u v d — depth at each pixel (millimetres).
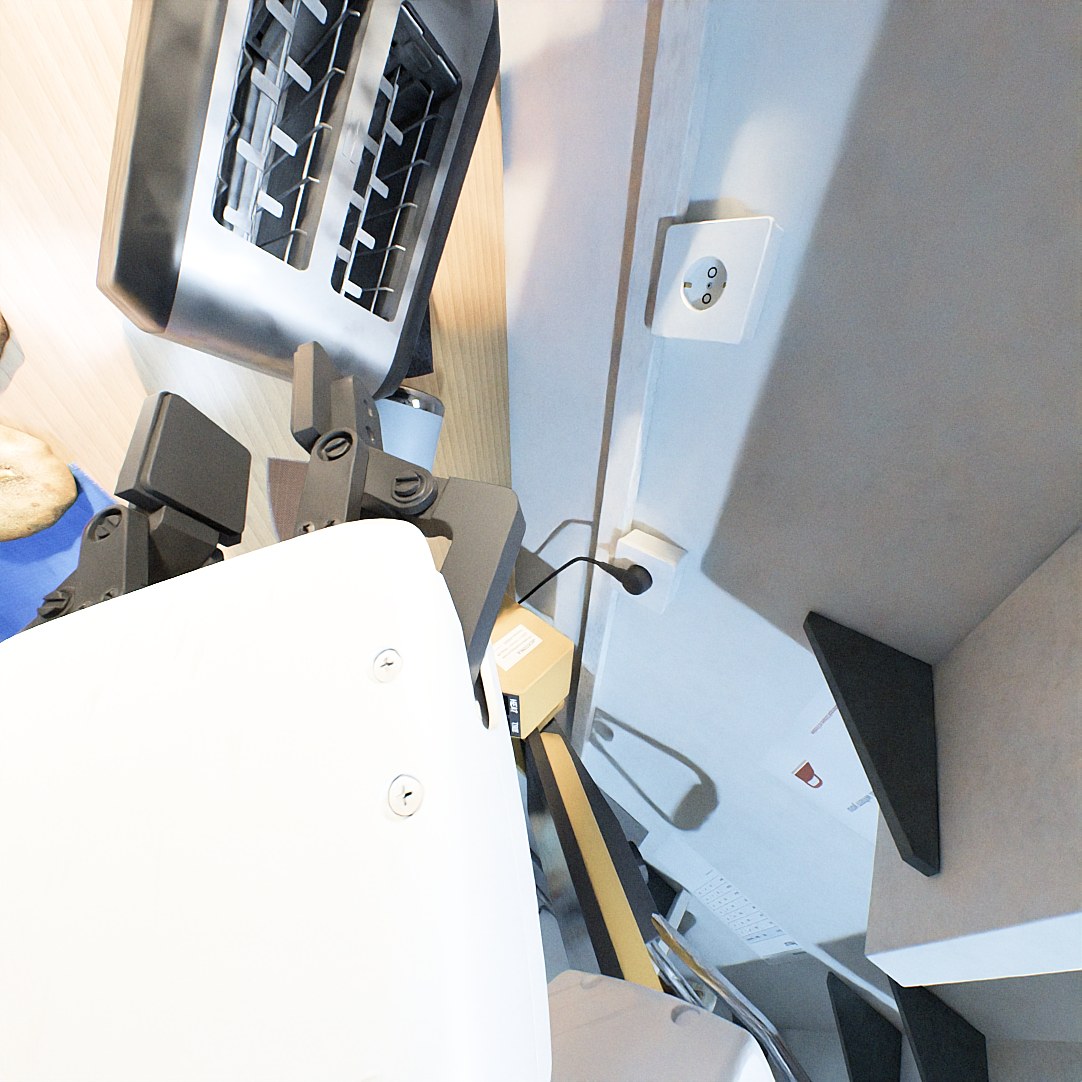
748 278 260
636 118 296
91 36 185
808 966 629
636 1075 67
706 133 270
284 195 195
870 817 417
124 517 81
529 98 347
